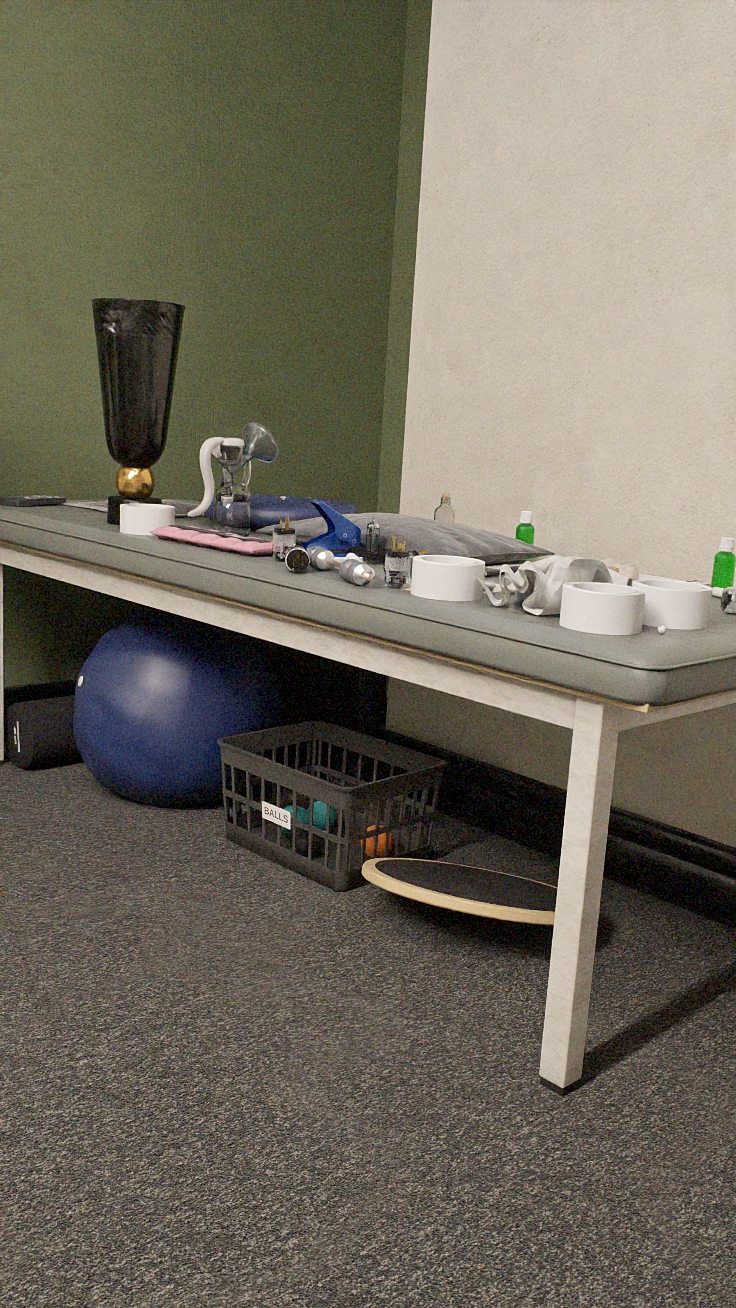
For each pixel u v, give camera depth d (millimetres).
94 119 2665
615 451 2100
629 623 1381
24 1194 1224
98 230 2723
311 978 1727
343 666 2623
